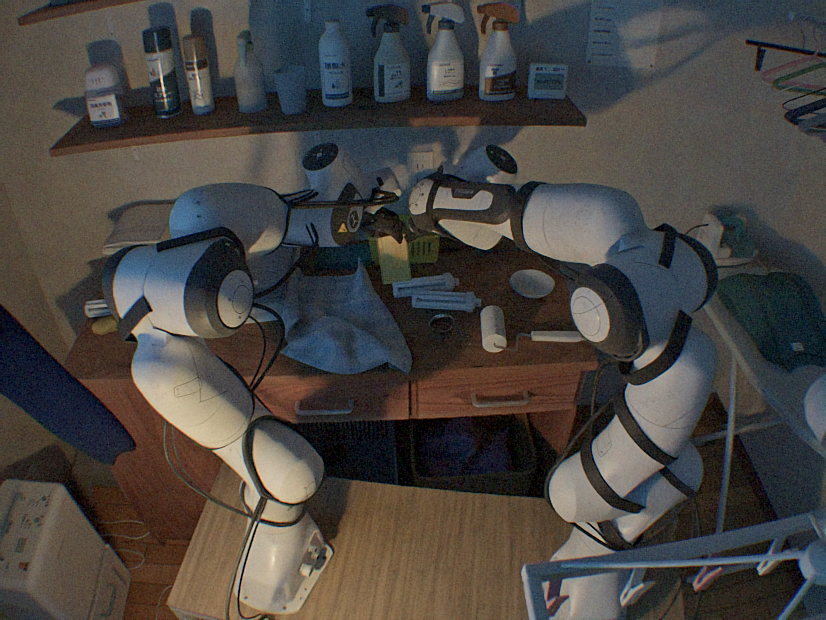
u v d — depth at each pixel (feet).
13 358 1.083
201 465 4.819
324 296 4.839
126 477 4.922
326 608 3.422
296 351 4.344
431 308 4.699
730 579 5.292
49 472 5.500
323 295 4.851
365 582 3.571
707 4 4.211
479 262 5.212
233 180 5.086
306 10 4.202
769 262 5.904
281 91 4.607
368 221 3.898
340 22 3.955
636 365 2.370
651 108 4.819
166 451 2.901
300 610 3.406
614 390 7.005
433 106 4.235
